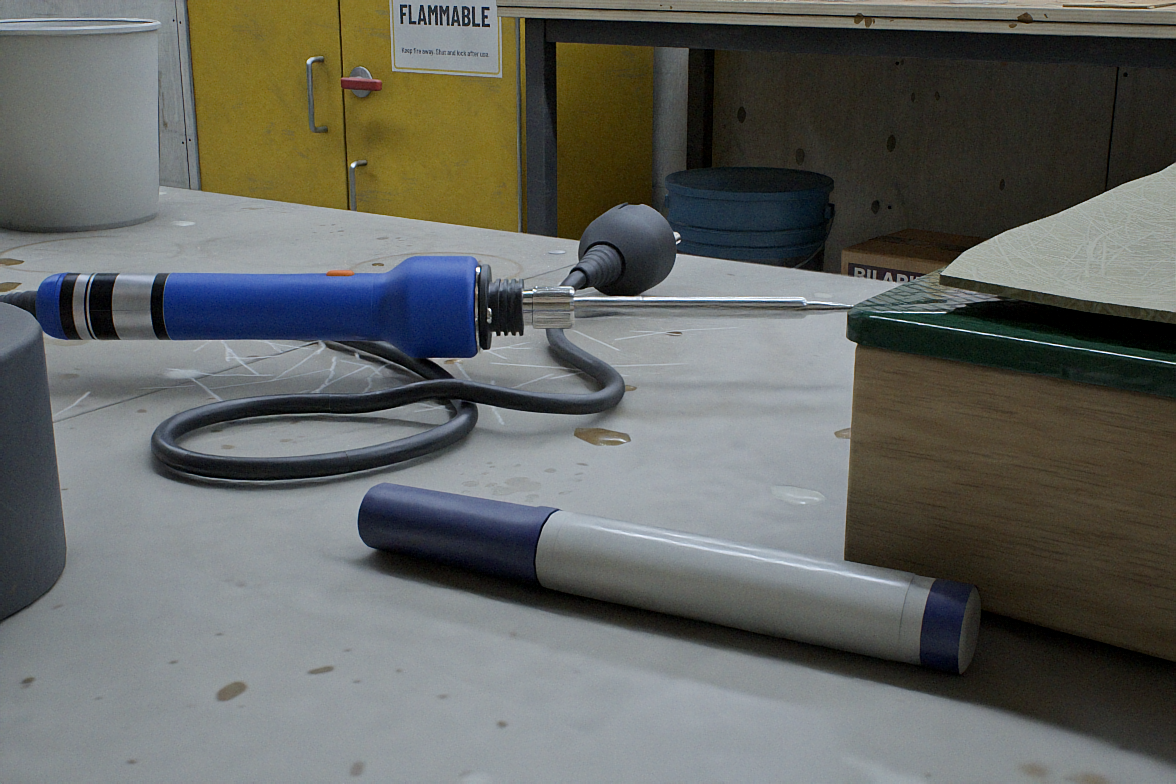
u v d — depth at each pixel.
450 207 2.874
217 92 3.165
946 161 2.804
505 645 0.291
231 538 0.343
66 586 0.318
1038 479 0.281
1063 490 0.279
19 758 0.251
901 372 0.293
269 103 3.085
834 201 2.955
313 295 0.453
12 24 0.745
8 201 0.708
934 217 2.845
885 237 2.578
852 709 0.267
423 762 0.249
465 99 2.789
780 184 2.598
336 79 2.962
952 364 0.286
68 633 0.296
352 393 0.429
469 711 0.266
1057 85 2.653
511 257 0.650
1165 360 0.260
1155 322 0.286
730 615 0.292
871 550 0.307
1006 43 2.056
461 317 0.447
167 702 0.269
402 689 0.274
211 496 0.370
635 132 3.051
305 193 3.088
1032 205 2.731
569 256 0.652
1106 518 0.275
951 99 2.770
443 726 0.261
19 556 0.303
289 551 0.336
